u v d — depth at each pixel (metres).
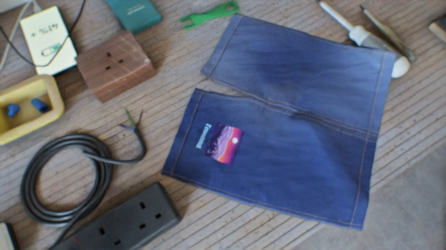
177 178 0.364
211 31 0.458
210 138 0.383
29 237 0.343
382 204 1.211
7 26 0.475
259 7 0.475
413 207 1.203
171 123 0.396
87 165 0.376
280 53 0.433
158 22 0.469
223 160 0.370
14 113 0.398
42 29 0.457
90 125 0.399
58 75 0.427
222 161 0.369
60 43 0.445
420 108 0.395
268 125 0.386
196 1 0.485
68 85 0.426
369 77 0.407
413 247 1.143
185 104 0.408
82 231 0.316
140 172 0.370
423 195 1.221
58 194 0.362
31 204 0.352
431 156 1.287
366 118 0.388
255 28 0.454
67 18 0.478
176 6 0.481
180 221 0.336
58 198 0.360
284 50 0.435
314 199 0.348
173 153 0.376
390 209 1.202
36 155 0.377
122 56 0.402
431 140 0.376
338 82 0.412
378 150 0.373
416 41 0.439
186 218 0.346
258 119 0.386
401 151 0.371
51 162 0.379
